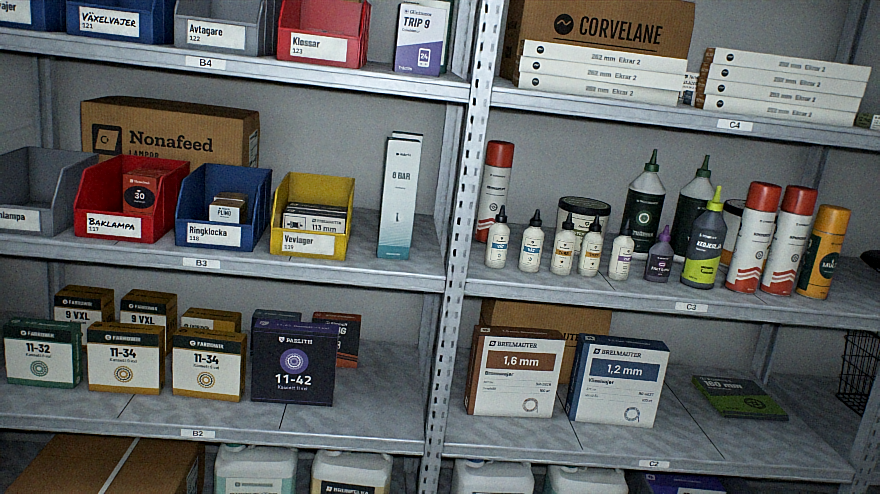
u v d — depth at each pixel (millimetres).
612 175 1886
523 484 1673
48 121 1696
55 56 1683
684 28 1557
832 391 1998
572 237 1466
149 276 1884
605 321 1790
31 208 1310
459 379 1793
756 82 1383
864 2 1774
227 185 1575
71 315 1671
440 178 1802
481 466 1696
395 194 1413
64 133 1759
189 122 1542
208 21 1251
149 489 1575
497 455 1523
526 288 1411
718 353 2069
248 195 1586
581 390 1635
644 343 1634
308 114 1785
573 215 1634
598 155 1867
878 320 1487
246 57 1243
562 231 1475
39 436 2003
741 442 1656
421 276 1386
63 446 1687
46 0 1230
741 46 1806
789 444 1674
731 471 1576
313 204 1586
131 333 1498
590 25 1535
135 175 1462
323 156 1819
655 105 1318
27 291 1874
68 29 1236
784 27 1799
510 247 1649
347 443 1490
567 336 1792
